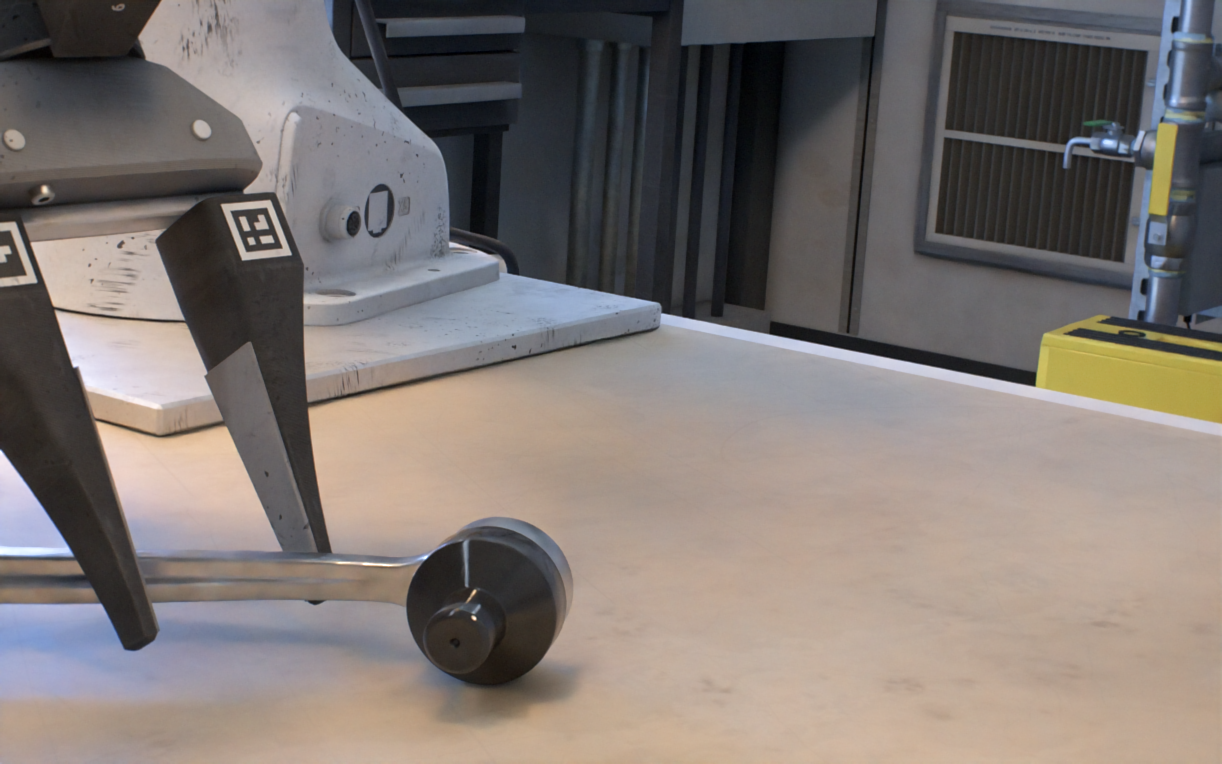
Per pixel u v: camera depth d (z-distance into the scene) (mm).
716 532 705
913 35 4823
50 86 575
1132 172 4560
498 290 1014
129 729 521
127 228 602
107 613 554
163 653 571
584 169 4376
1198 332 3323
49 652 567
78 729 519
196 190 613
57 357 553
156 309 905
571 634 604
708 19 4207
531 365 922
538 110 4445
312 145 927
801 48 4992
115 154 580
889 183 4911
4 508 685
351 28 3311
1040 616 642
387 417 823
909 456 813
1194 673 603
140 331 885
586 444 802
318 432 796
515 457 779
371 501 715
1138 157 3398
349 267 966
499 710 547
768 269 5128
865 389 915
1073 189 4643
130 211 597
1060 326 4720
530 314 965
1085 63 4584
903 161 4882
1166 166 3337
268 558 573
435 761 514
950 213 4811
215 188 617
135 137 586
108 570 549
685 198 4915
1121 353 3187
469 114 3557
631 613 623
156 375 814
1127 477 802
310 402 833
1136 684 592
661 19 3958
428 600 555
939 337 4893
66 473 547
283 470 592
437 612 536
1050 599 658
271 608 610
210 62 900
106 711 531
